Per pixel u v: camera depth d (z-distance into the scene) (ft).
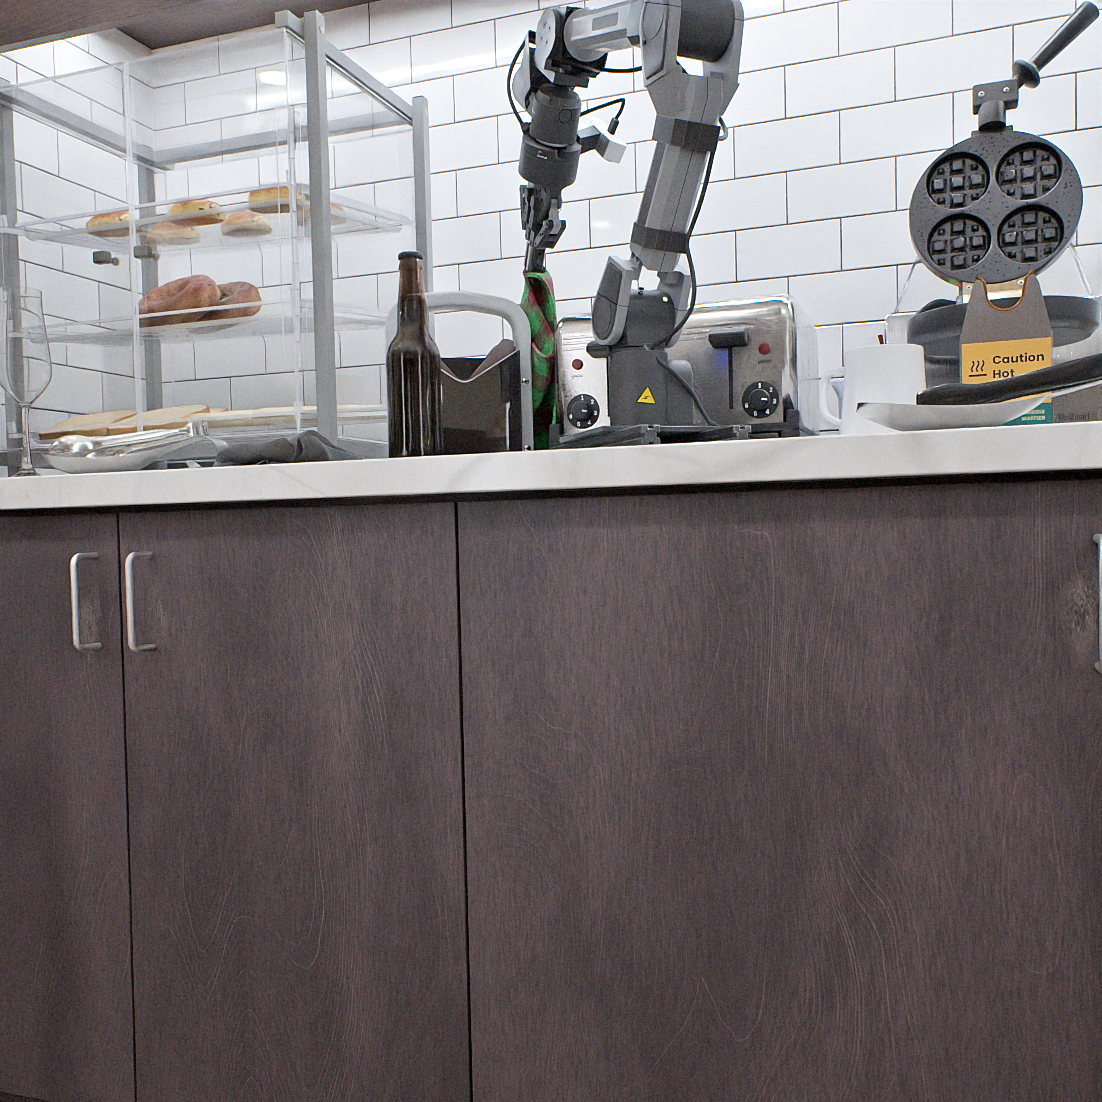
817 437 3.051
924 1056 3.098
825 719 3.163
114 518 4.060
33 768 4.239
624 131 5.444
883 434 2.988
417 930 3.663
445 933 3.626
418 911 3.660
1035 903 2.982
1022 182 4.284
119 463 4.173
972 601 3.012
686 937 3.333
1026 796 2.980
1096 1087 2.944
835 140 5.088
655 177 3.469
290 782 3.824
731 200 5.267
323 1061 3.812
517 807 3.519
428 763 3.628
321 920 3.796
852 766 3.141
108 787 4.111
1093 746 2.918
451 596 3.578
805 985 3.210
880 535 3.092
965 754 3.032
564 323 4.462
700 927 3.316
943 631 3.041
